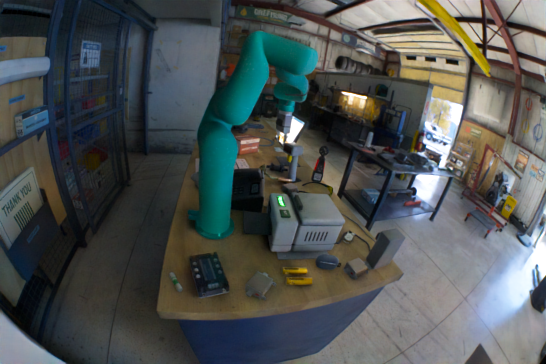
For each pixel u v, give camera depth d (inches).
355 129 186.70
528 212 89.03
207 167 19.12
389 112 154.83
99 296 36.91
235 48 283.17
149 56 101.09
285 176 41.16
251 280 16.89
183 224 23.61
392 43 255.55
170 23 97.73
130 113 116.53
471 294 46.84
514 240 78.57
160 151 133.79
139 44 98.12
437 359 27.03
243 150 48.29
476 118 174.89
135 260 53.41
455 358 24.12
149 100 116.77
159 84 114.13
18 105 17.63
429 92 128.01
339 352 36.85
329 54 315.87
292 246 22.10
